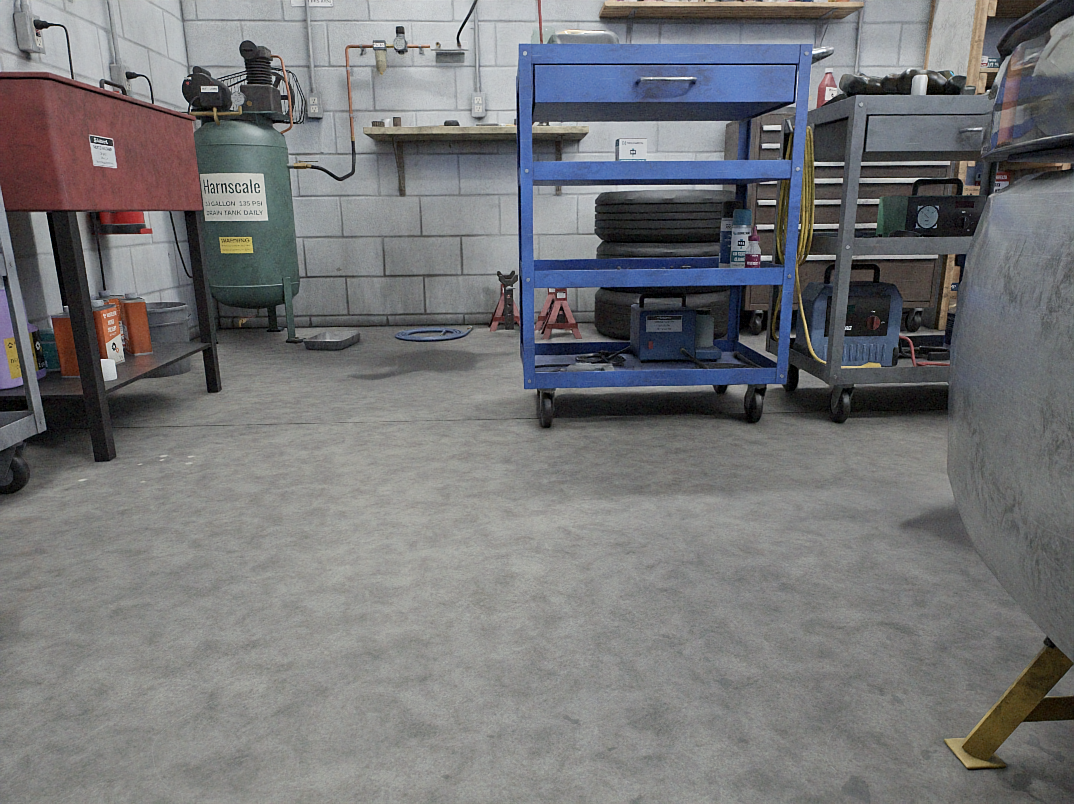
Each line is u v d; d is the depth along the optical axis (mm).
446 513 1476
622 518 1444
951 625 1064
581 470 1712
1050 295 540
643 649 1013
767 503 1511
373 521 1441
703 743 834
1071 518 514
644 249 3230
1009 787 767
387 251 3803
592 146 3721
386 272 3830
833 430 2002
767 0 3419
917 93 1840
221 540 1363
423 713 888
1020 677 762
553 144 3709
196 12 3480
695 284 1922
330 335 3472
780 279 1930
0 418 1621
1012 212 629
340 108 3617
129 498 1569
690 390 2459
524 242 1870
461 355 3093
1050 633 577
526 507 1502
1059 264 532
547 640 1037
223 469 1742
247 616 1106
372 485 1631
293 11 3497
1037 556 562
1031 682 753
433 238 3798
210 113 3118
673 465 1740
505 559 1279
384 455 1831
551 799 757
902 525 1400
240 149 3153
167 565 1268
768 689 926
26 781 787
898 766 797
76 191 1669
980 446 656
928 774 785
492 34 3566
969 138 1840
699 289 3264
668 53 1776
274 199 3282
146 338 2246
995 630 1051
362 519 1451
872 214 3371
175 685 945
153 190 2036
